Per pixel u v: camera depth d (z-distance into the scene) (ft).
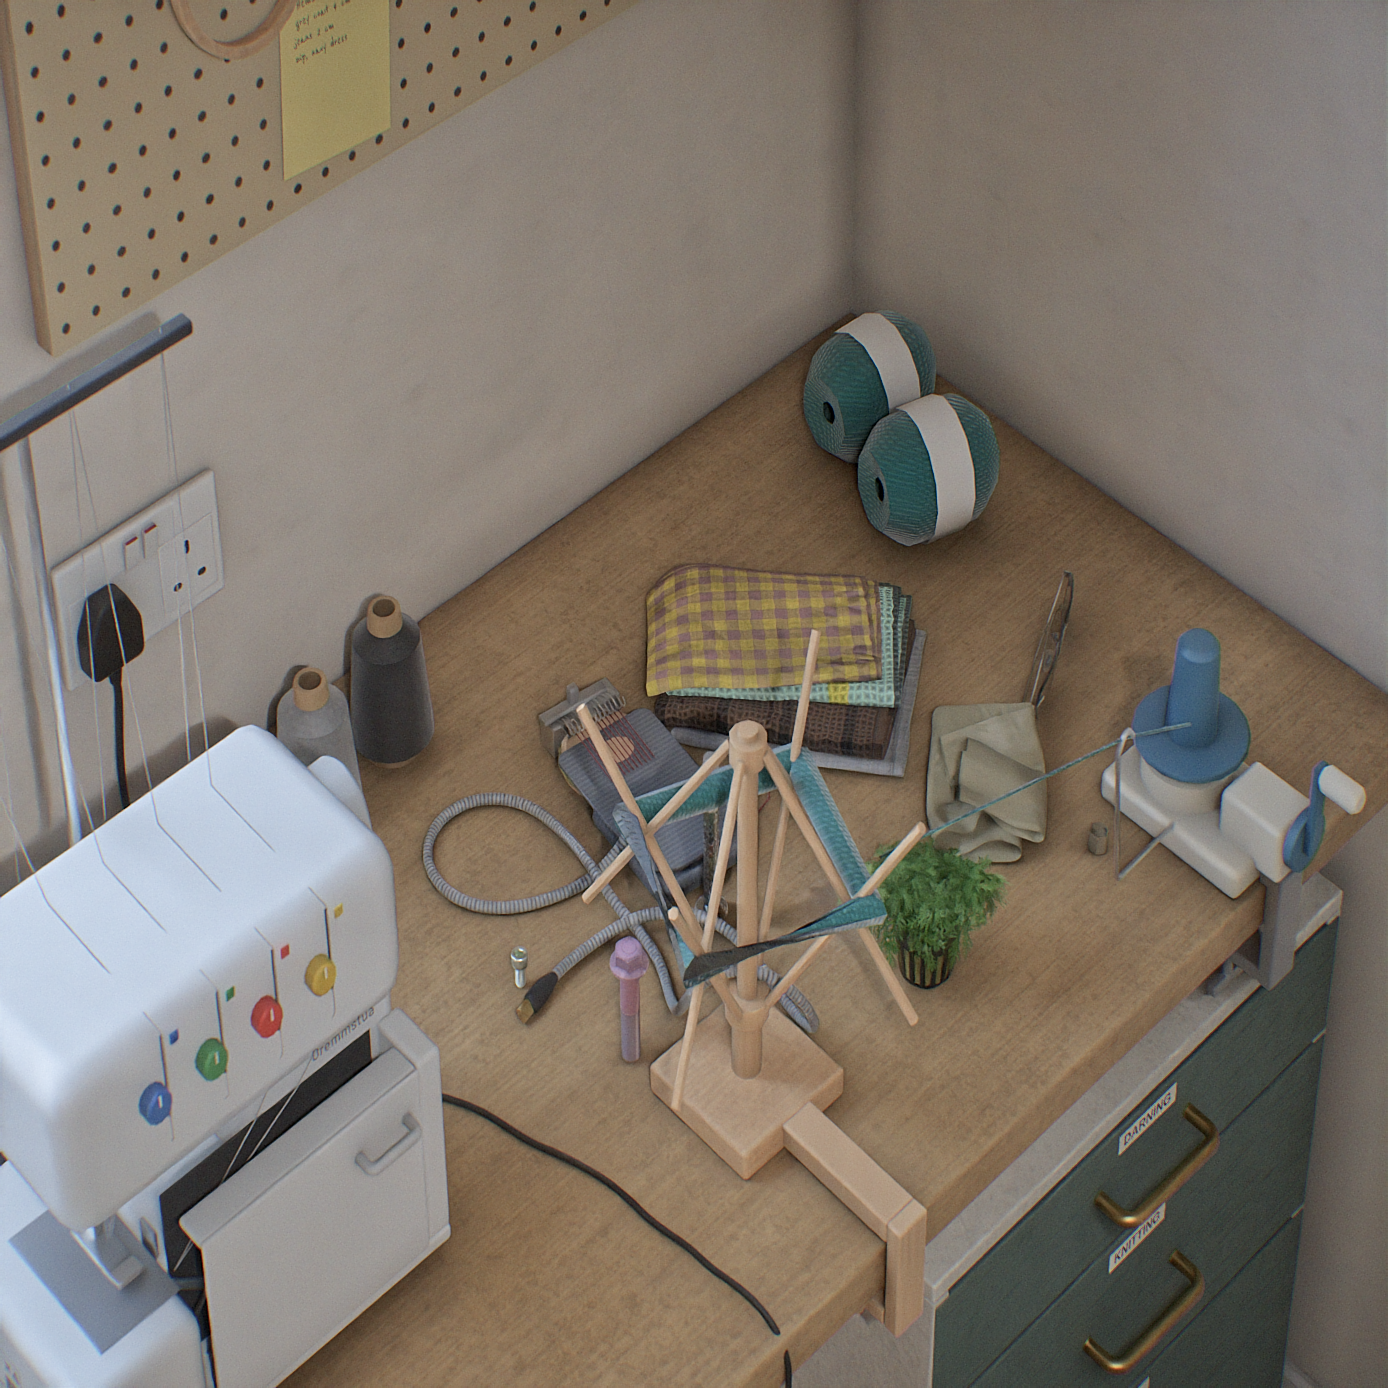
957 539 8.740
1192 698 7.809
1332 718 8.245
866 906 6.957
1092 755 7.435
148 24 7.069
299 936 6.502
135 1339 6.540
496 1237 7.153
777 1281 7.061
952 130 8.843
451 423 8.372
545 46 8.004
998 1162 7.370
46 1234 6.720
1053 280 8.741
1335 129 7.787
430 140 7.938
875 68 8.998
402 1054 6.828
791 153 8.989
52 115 6.968
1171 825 7.881
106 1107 6.255
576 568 8.680
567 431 8.723
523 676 8.392
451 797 8.093
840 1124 7.359
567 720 8.162
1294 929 7.947
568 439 8.738
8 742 7.648
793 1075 7.365
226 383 7.736
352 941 6.615
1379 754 8.154
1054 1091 7.443
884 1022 7.566
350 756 7.914
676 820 7.213
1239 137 8.036
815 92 8.968
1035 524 8.778
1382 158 7.706
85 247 7.168
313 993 6.546
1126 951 7.709
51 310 7.164
